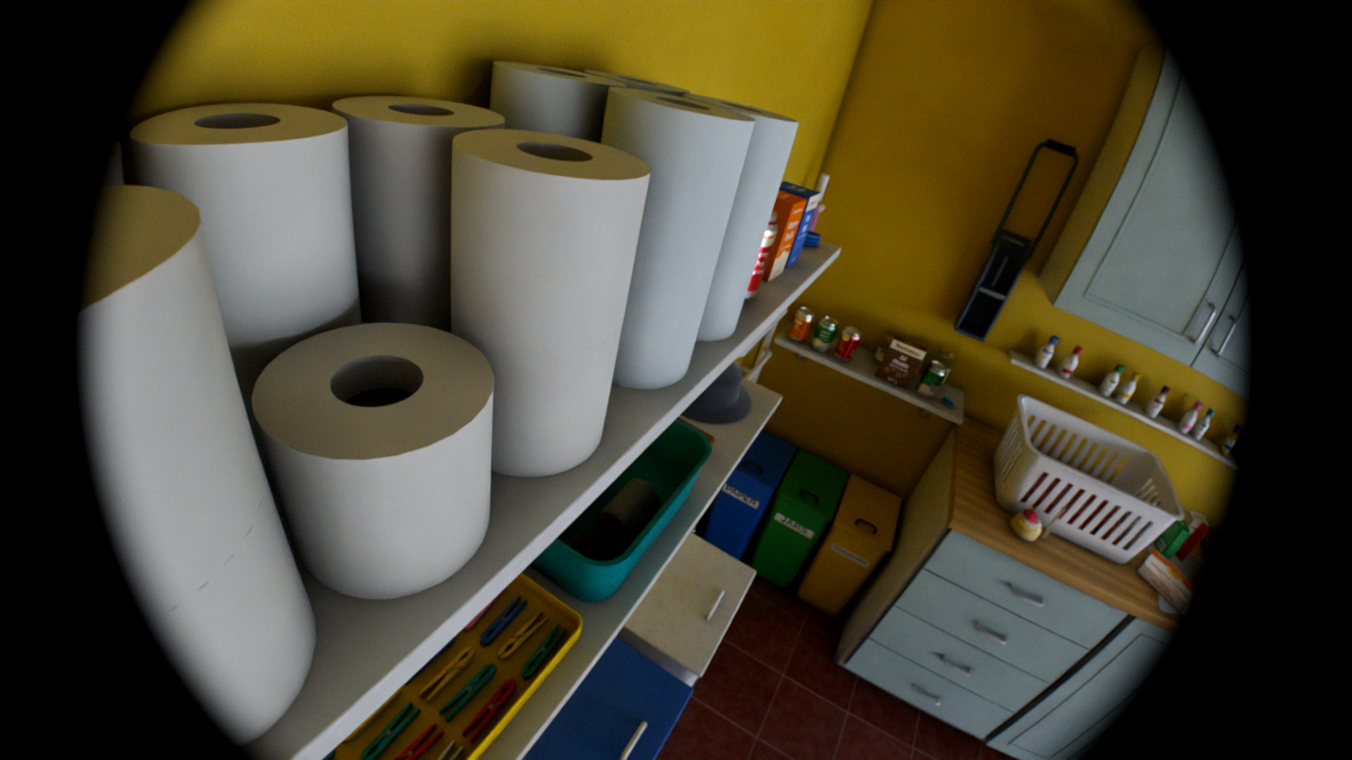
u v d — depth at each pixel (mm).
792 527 1903
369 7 321
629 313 404
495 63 385
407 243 310
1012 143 1422
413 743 447
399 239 308
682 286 398
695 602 1307
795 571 1990
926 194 1596
